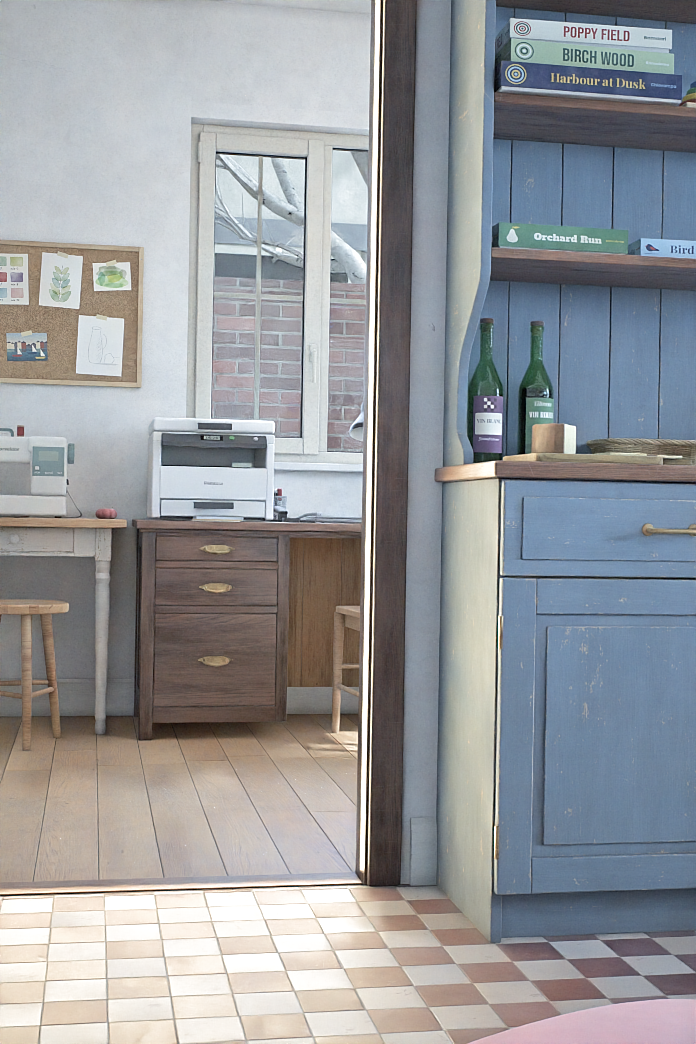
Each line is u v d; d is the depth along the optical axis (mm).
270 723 5137
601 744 2536
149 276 5287
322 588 5401
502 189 2933
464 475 2681
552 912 2571
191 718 4726
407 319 2896
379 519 2888
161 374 5298
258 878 2927
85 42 5237
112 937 2517
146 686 4697
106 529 4797
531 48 2681
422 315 2918
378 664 2889
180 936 2530
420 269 2916
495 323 2932
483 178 2661
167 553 4709
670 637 2559
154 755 4414
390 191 2887
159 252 5293
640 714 2550
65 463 4971
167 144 5296
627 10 2935
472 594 2676
